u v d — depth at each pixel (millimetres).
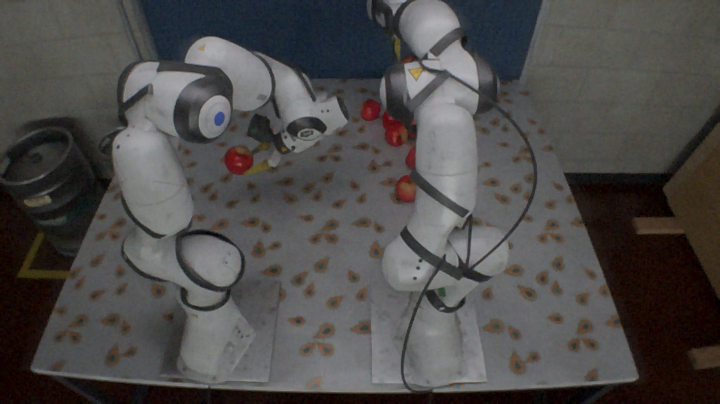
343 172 1487
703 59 1866
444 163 716
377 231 1324
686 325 1931
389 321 1119
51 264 2191
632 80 1979
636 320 1963
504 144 1578
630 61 1898
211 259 794
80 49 1823
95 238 1308
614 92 2037
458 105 761
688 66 1901
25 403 1701
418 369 1025
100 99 2042
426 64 760
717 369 1774
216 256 798
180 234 793
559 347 1073
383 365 1043
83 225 2115
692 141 2278
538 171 1487
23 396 1721
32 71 1893
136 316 1137
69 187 1958
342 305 1163
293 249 1282
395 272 797
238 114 1702
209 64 692
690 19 1714
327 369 1049
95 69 1909
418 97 741
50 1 1636
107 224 1345
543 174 1477
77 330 1104
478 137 1603
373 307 1146
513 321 1125
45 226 2026
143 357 1061
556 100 2083
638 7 1690
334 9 1613
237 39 1708
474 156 730
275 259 1260
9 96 1994
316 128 1021
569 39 1825
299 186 1446
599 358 1049
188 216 754
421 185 748
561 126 2211
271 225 1341
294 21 1651
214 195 1423
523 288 1189
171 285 1202
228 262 806
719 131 2052
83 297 1171
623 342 1073
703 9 1671
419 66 759
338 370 1047
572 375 1023
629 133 2241
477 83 744
